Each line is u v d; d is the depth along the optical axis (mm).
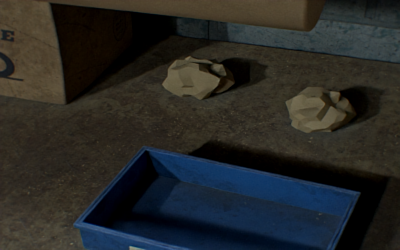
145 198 745
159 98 904
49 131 846
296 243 693
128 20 977
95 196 753
